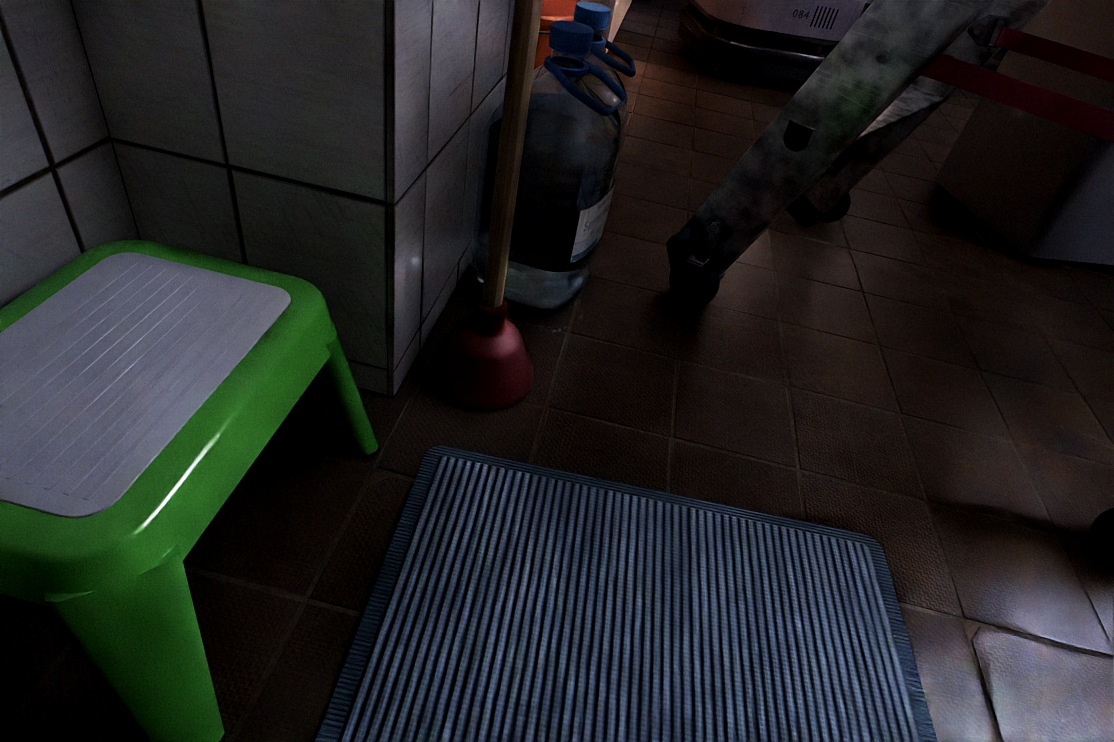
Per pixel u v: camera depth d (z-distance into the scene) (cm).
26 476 37.6
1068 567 72.7
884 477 78.9
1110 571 73.2
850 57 74.2
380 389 75.8
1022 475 82.9
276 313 51.6
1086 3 117.3
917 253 125.9
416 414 74.9
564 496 68.8
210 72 55.2
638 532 66.8
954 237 134.3
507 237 67.5
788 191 85.5
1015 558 72.5
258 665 52.2
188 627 41.2
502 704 52.3
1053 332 111.4
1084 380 101.6
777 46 186.7
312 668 52.6
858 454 81.2
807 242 122.2
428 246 74.5
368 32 50.5
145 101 58.0
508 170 62.3
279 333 50.2
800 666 58.6
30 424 40.3
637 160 138.4
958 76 70.7
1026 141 128.5
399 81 53.5
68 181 58.0
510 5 84.3
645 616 60.0
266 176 60.6
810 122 80.1
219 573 57.4
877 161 112.9
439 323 87.8
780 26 179.6
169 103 57.6
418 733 49.8
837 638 61.2
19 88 51.2
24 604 52.8
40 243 56.7
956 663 61.7
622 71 92.7
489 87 84.1
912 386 93.5
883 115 89.0
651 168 136.5
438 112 65.8
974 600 67.4
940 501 77.3
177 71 55.6
